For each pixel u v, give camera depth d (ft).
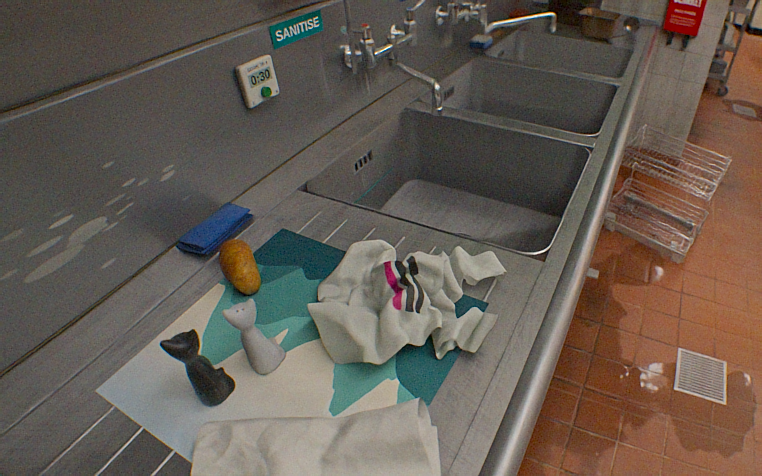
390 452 1.390
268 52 2.484
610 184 2.809
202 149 2.258
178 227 2.244
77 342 1.722
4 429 1.406
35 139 1.499
